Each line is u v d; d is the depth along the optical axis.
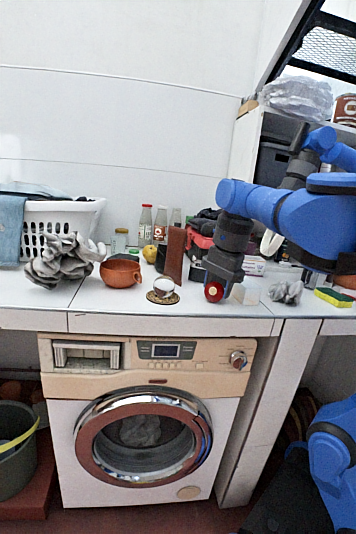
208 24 0.903
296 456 0.952
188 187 1.110
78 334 0.601
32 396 1.223
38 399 1.219
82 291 0.641
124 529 0.820
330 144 0.648
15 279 0.664
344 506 0.631
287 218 0.331
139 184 1.081
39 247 0.788
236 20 0.908
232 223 0.540
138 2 0.851
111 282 0.659
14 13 0.811
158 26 0.887
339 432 0.614
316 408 1.240
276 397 0.719
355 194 0.257
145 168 1.061
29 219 0.743
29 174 1.007
